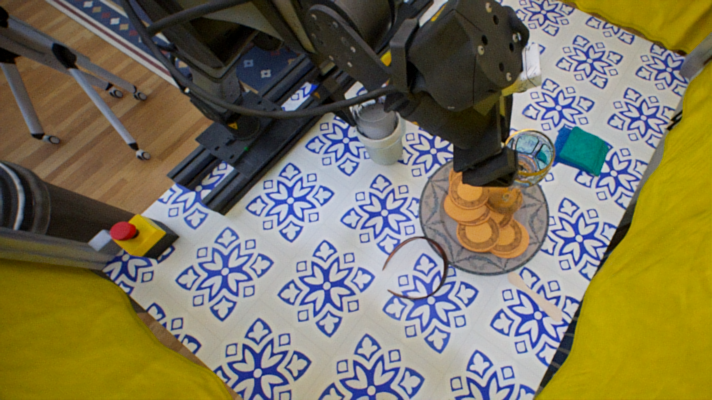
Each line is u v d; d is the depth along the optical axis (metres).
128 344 0.485
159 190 1.562
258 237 0.606
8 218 0.725
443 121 0.267
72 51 1.390
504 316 0.559
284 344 0.539
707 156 0.491
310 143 0.682
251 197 0.635
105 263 0.583
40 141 1.653
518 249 0.564
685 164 0.539
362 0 0.198
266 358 0.531
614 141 0.693
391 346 0.540
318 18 0.197
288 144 0.662
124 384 0.397
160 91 1.778
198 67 0.365
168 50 0.334
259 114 0.226
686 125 0.636
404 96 0.245
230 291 0.569
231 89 0.464
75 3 2.012
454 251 0.571
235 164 0.606
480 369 0.529
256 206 0.628
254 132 0.616
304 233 0.610
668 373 0.319
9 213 0.730
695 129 0.605
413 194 0.642
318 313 0.558
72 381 0.361
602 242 0.610
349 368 0.527
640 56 0.783
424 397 0.513
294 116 0.227
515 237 0.573
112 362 0.426
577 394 0.424
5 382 0.316
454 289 0.575
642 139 0.696
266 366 0.527
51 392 0.333
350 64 0.226
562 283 0.581
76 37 1.916
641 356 0.370
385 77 0.225
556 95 0.736
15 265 0.467
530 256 0.564
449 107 0.230
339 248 0.600
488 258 0.569
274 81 0.690
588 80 0.754
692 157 0.529
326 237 0.607
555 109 0.722
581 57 0.779
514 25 0.193
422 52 0.198
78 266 0.541
